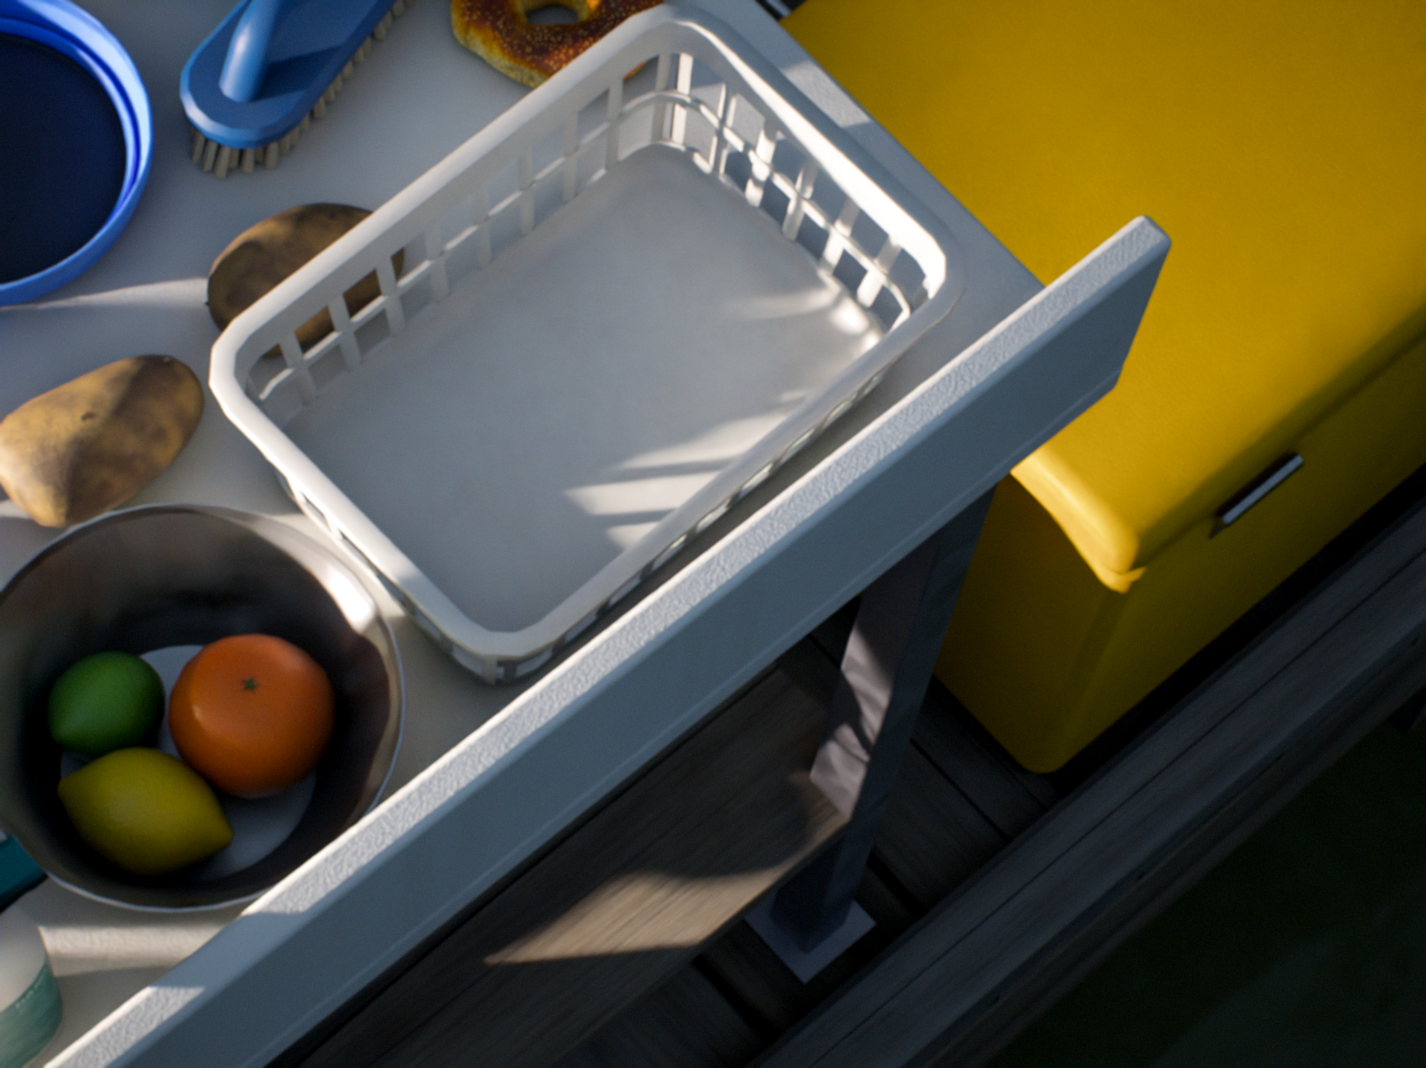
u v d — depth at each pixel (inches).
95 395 70.89
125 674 68.80
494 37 76.15
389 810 64.72
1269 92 96.60
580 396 73.76
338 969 67.51
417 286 74.63
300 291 69.51
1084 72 96.39
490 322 74.26
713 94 76.96
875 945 107.21
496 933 94.67
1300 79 96.83
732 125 76.70
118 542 69.11
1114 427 92.33
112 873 68.21
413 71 76.61
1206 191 95.26
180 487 72.46
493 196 75.59
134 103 75.06
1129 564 91.64
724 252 75.31
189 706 67.82
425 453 72.99
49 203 74.53
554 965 94.46
